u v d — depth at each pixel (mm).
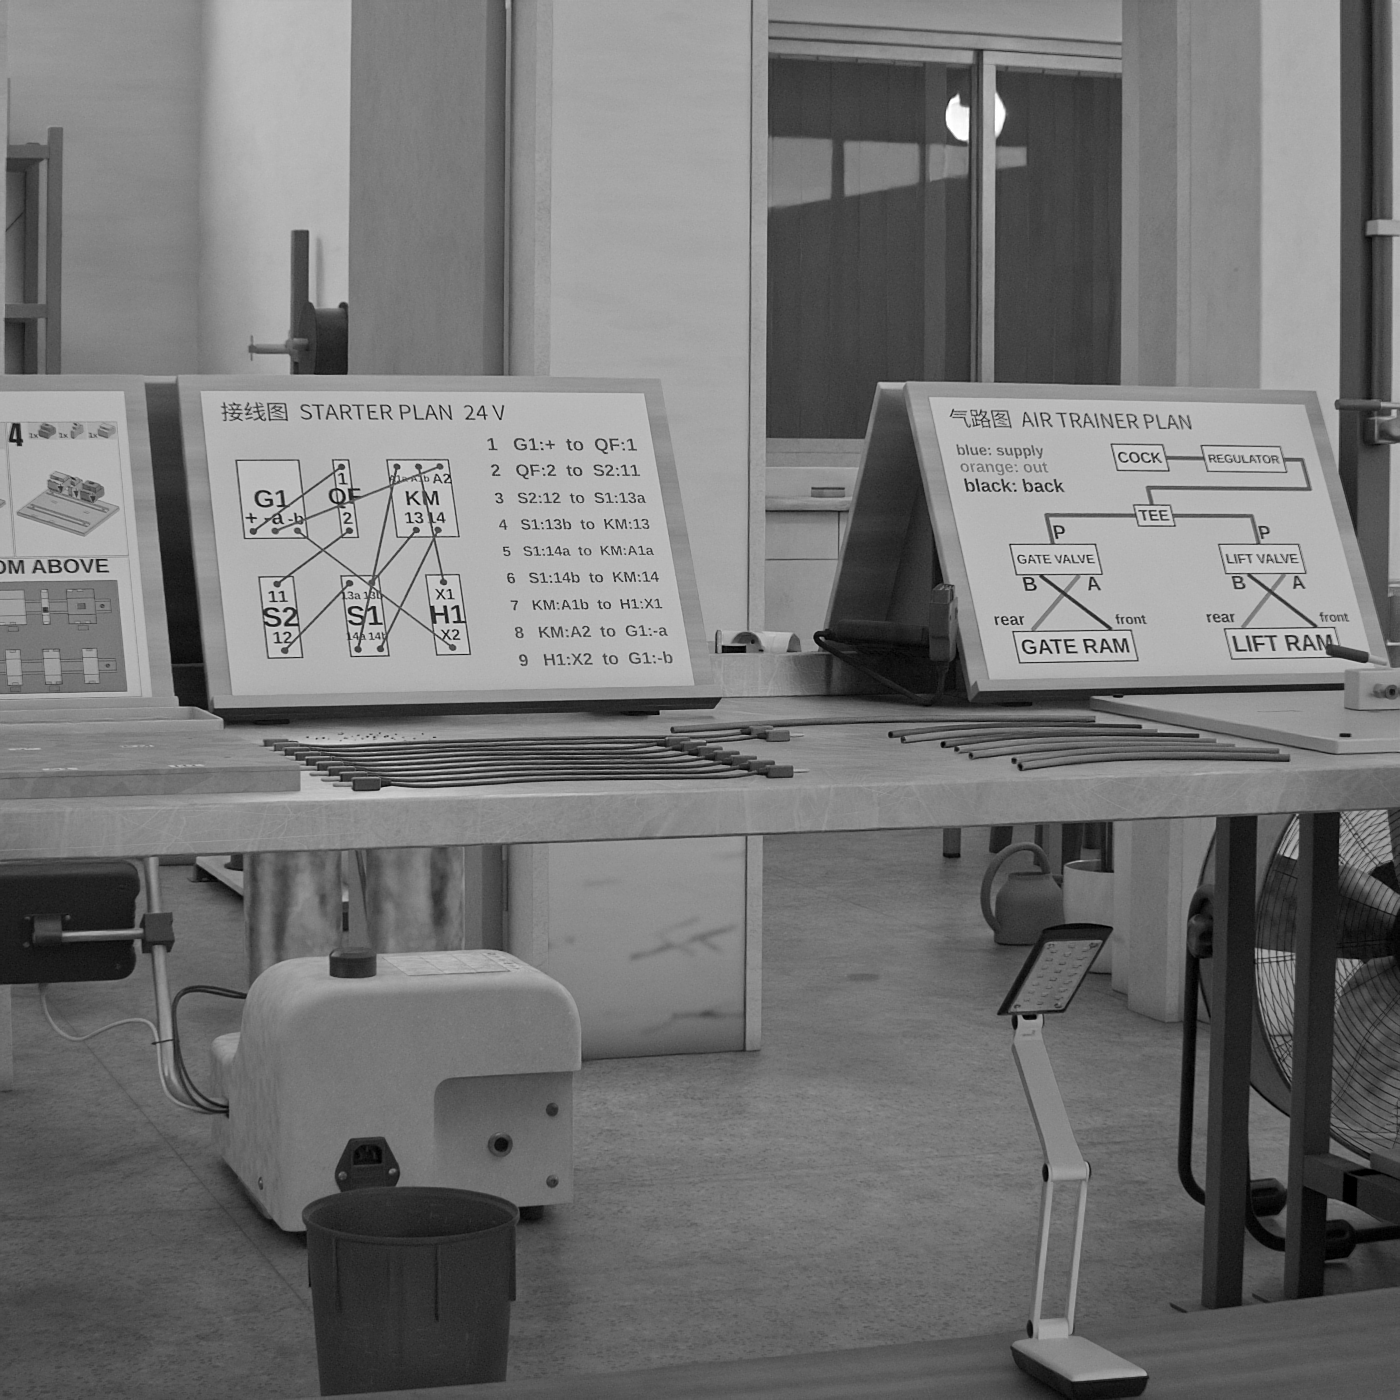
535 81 5619
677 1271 4321
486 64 5747
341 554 2824
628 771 2377
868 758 2510
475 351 5832
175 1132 5144
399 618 2814
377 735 2666
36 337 9407
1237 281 5994
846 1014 6286
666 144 5716
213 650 2747
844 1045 5962
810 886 8084
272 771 2245
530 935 5750
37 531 2743
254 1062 4570
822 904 7773
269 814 2185
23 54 9375
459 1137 4531
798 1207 4692
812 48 10339
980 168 10544
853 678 3122
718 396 5787
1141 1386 2918
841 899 7859
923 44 10410
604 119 5673
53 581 2727
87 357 9519
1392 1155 3997
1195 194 6083
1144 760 2507
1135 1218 4620
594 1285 4244
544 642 2848
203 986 4894
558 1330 4023
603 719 2840
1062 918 7206
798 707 2980
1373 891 4495
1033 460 3097
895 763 2473
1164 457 3148
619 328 5713
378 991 4418
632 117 5690
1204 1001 4541
